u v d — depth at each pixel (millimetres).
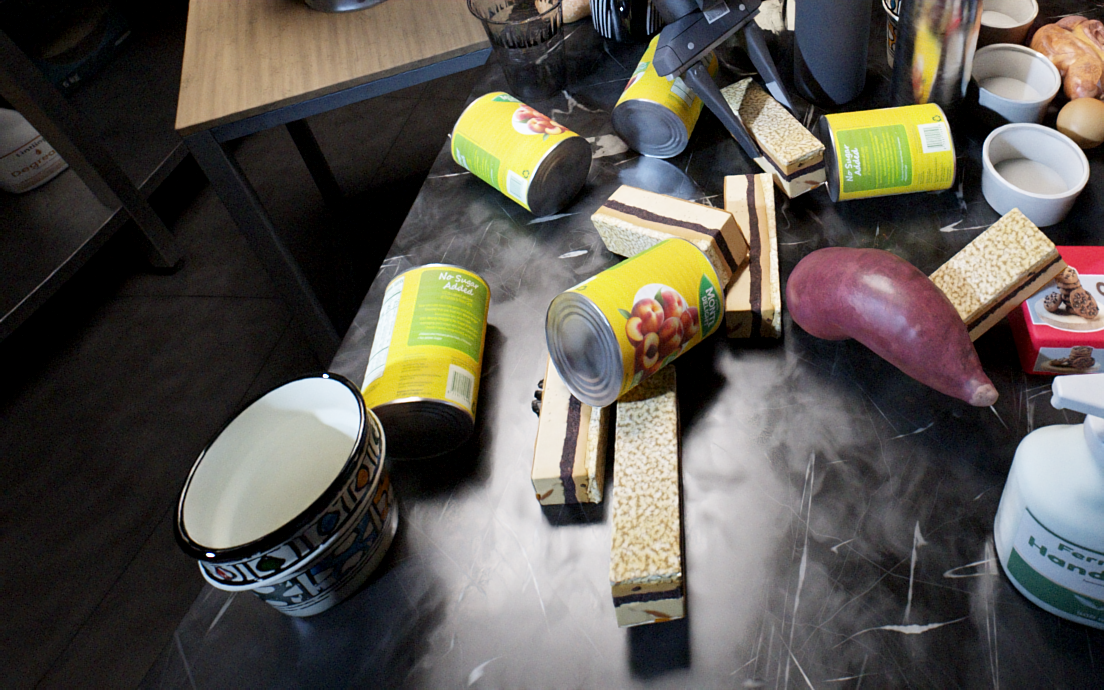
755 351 636
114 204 1696
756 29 771
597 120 835
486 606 520
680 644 501
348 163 2074
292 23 1226
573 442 550
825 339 641
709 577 524
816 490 559
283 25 1223
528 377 627
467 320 600
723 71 886
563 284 688
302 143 1665
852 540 536
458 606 522
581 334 548
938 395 605
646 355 543
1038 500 458
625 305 545
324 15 1238
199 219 1960
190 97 1108
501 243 723
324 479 558
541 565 533
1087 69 806
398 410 547
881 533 539
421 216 749
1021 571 499
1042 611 511
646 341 543
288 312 1755
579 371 555
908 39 740
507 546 542
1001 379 613
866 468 568
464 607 521
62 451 1595
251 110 1091
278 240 1238
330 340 1382
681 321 568
